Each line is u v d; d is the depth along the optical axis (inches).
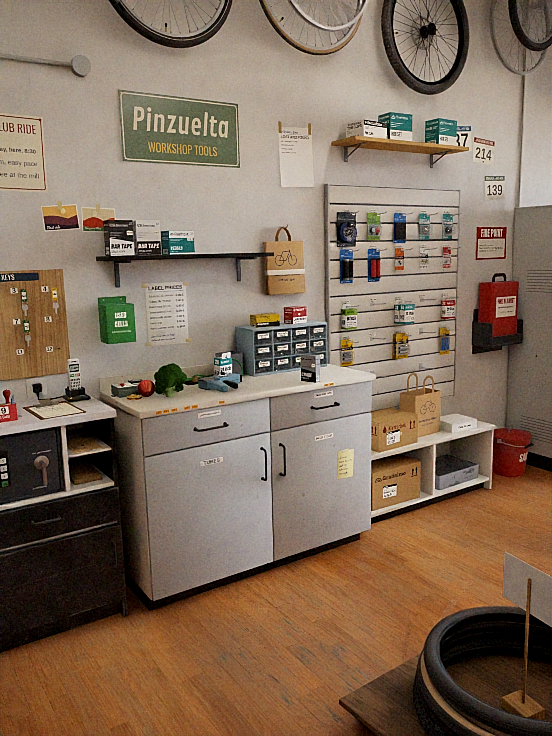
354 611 106.04
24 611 95.77
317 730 79.86
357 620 103.44
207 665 93.02
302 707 83.96
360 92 136.84
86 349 112.09
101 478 102.57
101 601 102.37
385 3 133.37
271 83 124.85
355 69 135.31
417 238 150.16
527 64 163.79
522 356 172.13
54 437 95.77
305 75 128.81
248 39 120.90
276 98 125.91
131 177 112.29
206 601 110.20
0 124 99.80
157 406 101.07
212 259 123.08
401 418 138.34
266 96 124.64
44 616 97.57
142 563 106.41
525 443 164.14
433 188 152.40
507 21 153.27
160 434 100.95
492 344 162.29
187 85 115.58
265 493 113.75
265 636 99.72
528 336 169.86
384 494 140.05
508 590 77.00
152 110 112.54
